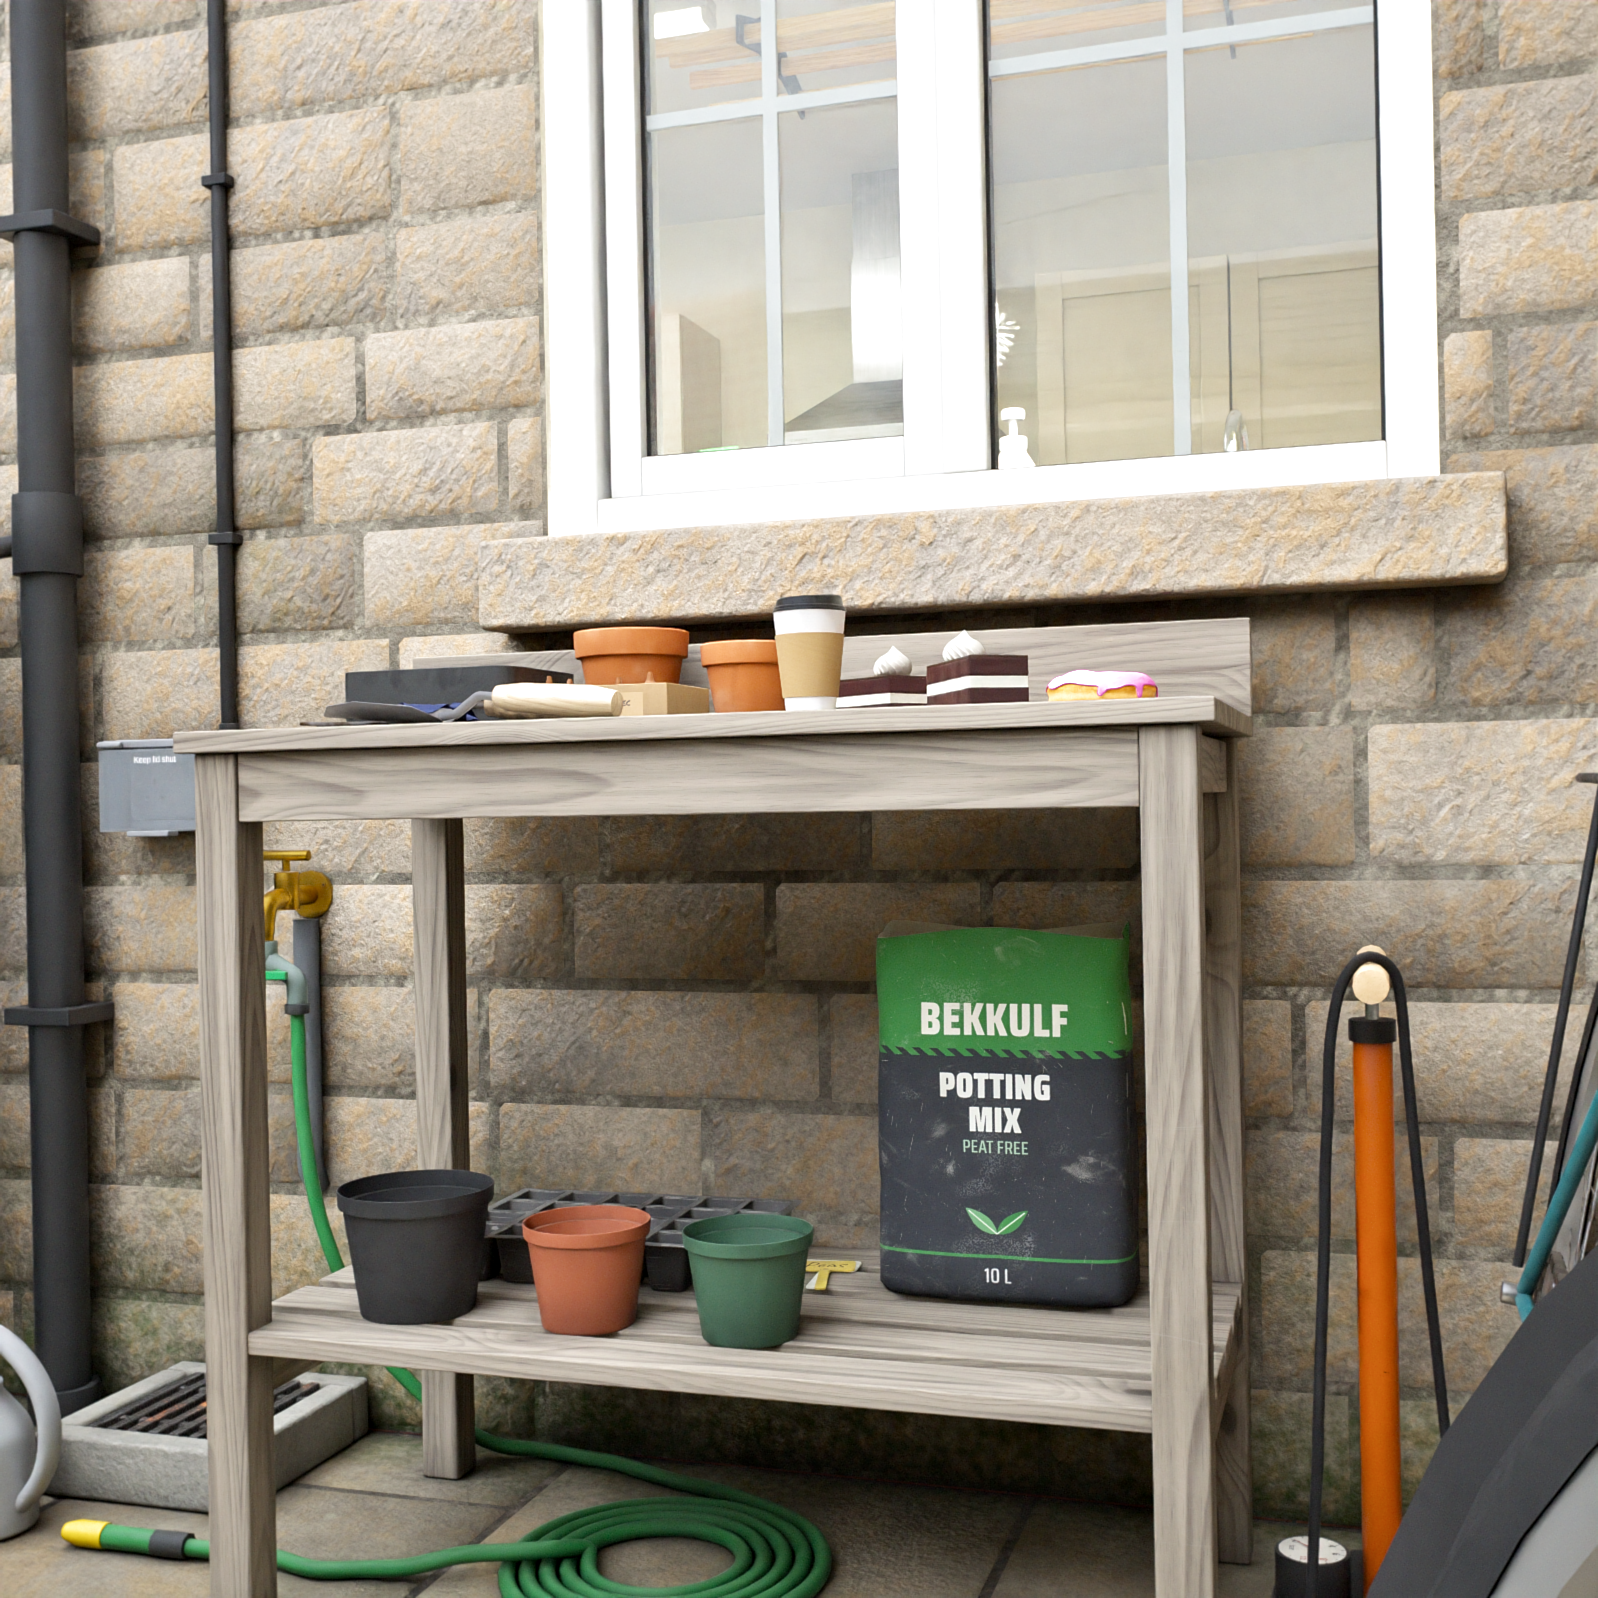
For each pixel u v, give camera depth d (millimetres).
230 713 2256
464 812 1601
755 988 2067
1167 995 1410
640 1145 2106
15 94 2269
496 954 2162
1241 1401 1780
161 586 2304
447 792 1606
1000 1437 1979
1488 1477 754
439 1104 2049
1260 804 1890
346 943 2224
